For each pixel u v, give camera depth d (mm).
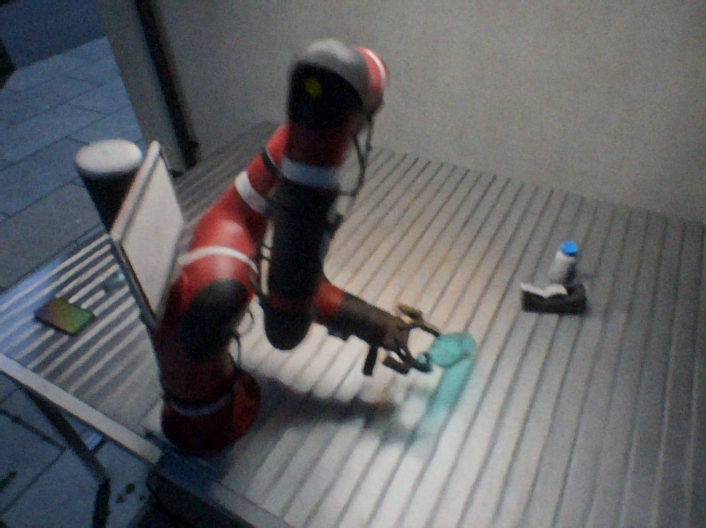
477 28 1746
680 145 1675
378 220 1573
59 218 3203
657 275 1362
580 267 1379
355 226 1554
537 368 1135
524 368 1136
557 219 1563
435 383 1115
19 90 4814
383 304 1301
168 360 866
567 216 1553
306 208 704
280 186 711
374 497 933
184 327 821
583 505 910
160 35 2447
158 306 734
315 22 2019
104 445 2012
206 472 981
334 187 715
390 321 962
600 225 1514
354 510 917
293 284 760
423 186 1708
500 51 1758
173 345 842
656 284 1337
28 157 3818
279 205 716
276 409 1080
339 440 1021
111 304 1336
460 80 1887
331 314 936
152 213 741
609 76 1647
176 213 852
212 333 817
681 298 1280
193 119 2704
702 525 878
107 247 1522
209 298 813
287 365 1166
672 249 1421
